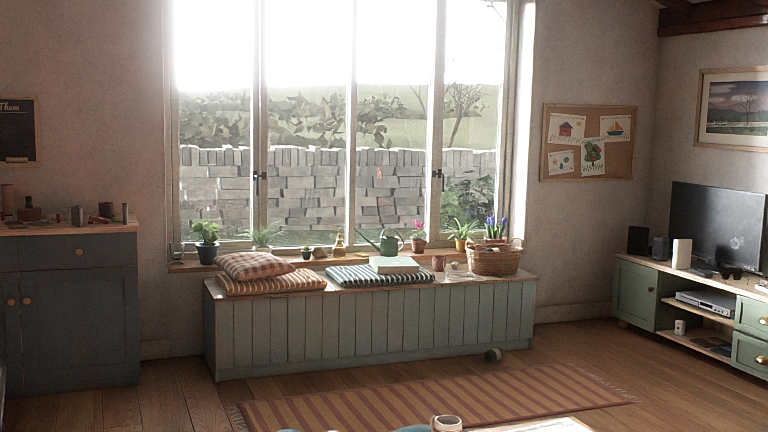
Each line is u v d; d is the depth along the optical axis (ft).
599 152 16.903
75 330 12.167
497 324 14.821
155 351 14.027
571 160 16.669
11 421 11.232
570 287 17.214
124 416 11.505
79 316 12.158
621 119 16.985
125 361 12.519
